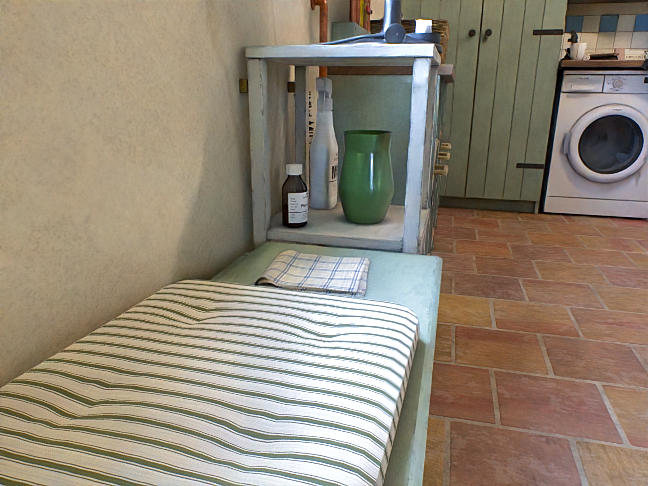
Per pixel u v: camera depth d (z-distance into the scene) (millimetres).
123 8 594
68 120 524
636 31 3209
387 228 1016
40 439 352
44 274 510
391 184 1030
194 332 511
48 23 488
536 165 3029
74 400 407
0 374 468
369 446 354
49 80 495
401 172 1542
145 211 671
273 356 462
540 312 1734
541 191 3248
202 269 844
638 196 2964
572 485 971
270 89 1081
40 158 492
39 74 483
